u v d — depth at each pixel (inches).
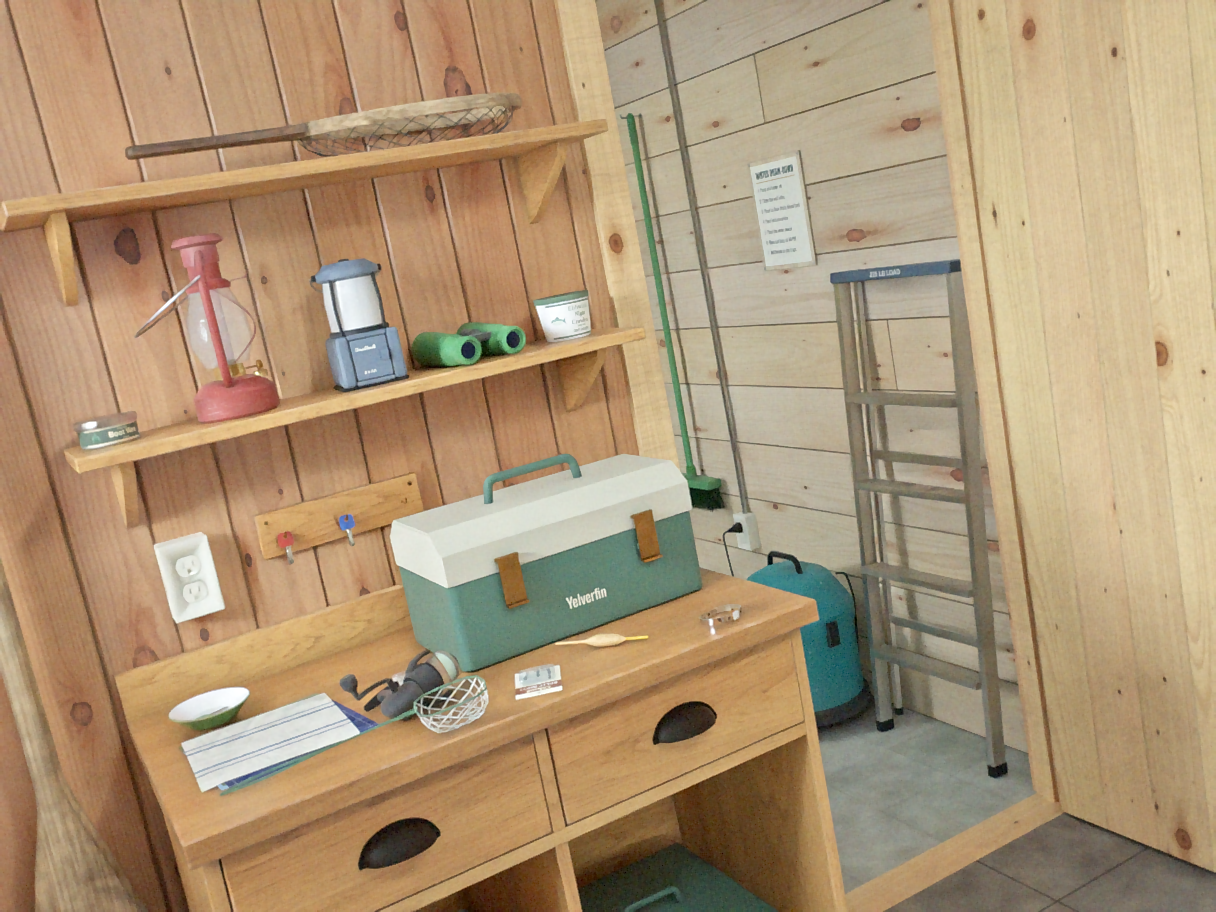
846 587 136.16
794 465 139.03
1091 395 91.21
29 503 64.91
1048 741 106.51
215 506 69.51
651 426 82.37
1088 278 88.84
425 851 56.65
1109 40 82.65
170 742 62.79
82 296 65.44
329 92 71.00
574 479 70.74
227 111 68.35
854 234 120.07
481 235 76.15
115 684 67.61
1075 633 98.57
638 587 68.76
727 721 64.48
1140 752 95.95
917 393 117.84
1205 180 79.21
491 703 59.38
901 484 118.27
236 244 69.06
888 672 133.32
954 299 106.94
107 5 65.08
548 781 59.71
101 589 66.91
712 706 63.94
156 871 69.46
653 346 82.00
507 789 58.48
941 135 106.85
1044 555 99.30
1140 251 84.58
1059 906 92.90
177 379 68.04
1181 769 92.93
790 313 132.45
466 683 62.90
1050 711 103.23
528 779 58.99
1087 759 100.99
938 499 112.39
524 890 66.72
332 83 71.05
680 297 151.54
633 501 68.21
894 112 111.15
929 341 114.58
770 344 137.18
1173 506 87.50
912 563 125.00
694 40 135.42
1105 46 83.02
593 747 60.62
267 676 70.72
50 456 65.23
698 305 148.36
